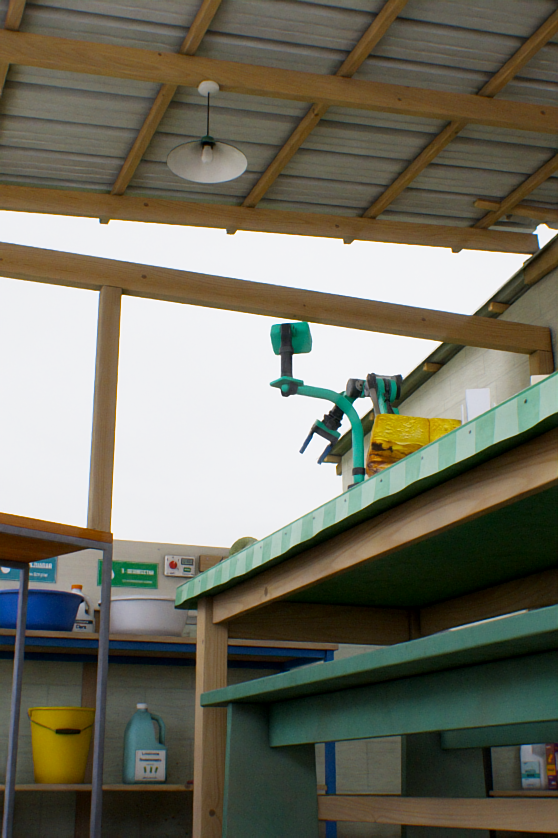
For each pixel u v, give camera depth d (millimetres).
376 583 3000
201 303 5411
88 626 4558
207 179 4421
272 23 4318
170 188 5497
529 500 2142
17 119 4828
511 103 4885
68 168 5229
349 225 5817
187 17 4240
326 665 2275
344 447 8472
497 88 4795
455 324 5844
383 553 2221
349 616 3334
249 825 2774
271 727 2846
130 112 4831
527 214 6004
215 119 4935
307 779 2859
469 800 2396
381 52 4561
